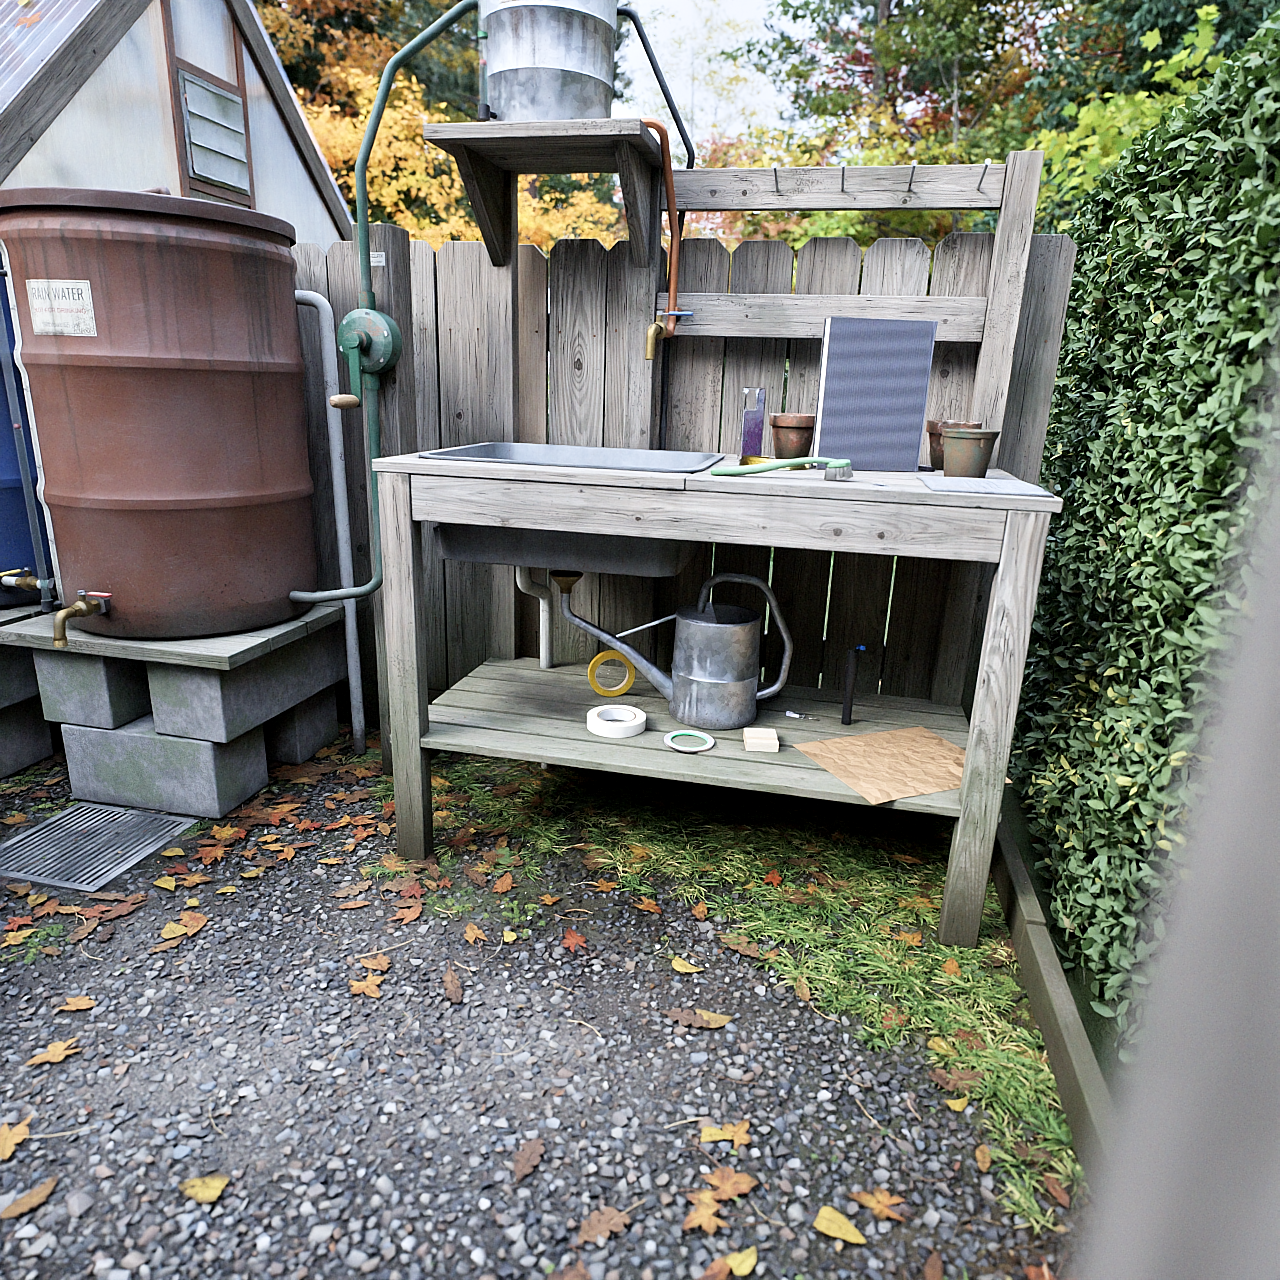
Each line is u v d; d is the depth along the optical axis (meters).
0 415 1.975
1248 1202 0.091
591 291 2.048
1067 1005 1.349
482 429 2.201
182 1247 1.025
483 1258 1.021
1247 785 0.100
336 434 2.089
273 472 1.922
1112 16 12.081
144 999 1.415
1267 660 0.098
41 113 2.636
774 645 2.187
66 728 1.994
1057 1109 1.264
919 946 1.621
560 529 1.570
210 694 1.889
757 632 1.842
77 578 1.843
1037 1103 1.272
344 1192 1.101
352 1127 1.194
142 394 1.719
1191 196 1.511
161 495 1.777
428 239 12.717
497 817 2.028
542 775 2.250
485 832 1.968
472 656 2.387
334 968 1.508
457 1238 1.047
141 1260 1.003
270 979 1.475
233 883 1.746
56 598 2.175
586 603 2.269
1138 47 12.325
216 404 1.788
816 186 1.817
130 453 1.744
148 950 1.529
